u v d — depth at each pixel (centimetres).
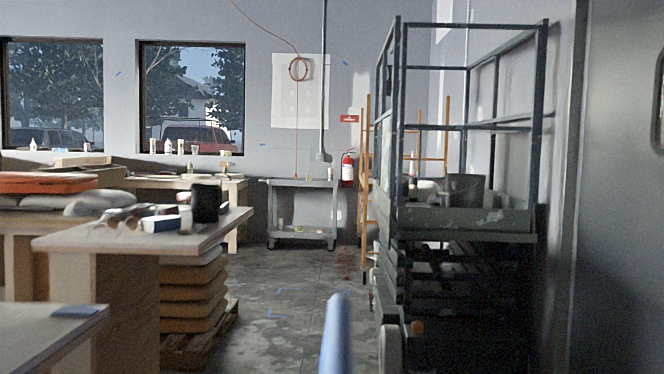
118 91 668.3
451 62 522.9
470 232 262.9
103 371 188.4
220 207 244.2
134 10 659.9
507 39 341.1
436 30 617.5
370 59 659.9
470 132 434.9
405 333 274.4
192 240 182.6
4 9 662.5
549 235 262.7
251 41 660.5
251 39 660.3
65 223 221.0
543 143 274.0
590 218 228.6
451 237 263.1
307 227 670.8
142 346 224.7
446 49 551.5
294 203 676.1
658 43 185.8
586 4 237.0
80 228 200.8
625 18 206.2
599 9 225.5
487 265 299.8
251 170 673.6
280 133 669.2
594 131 227.0
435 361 268.4
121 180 385.8
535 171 262.8
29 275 237.5
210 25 659.8
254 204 677.1
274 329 365.5
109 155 675.1
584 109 235.6
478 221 262.3
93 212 244.3
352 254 620.6
